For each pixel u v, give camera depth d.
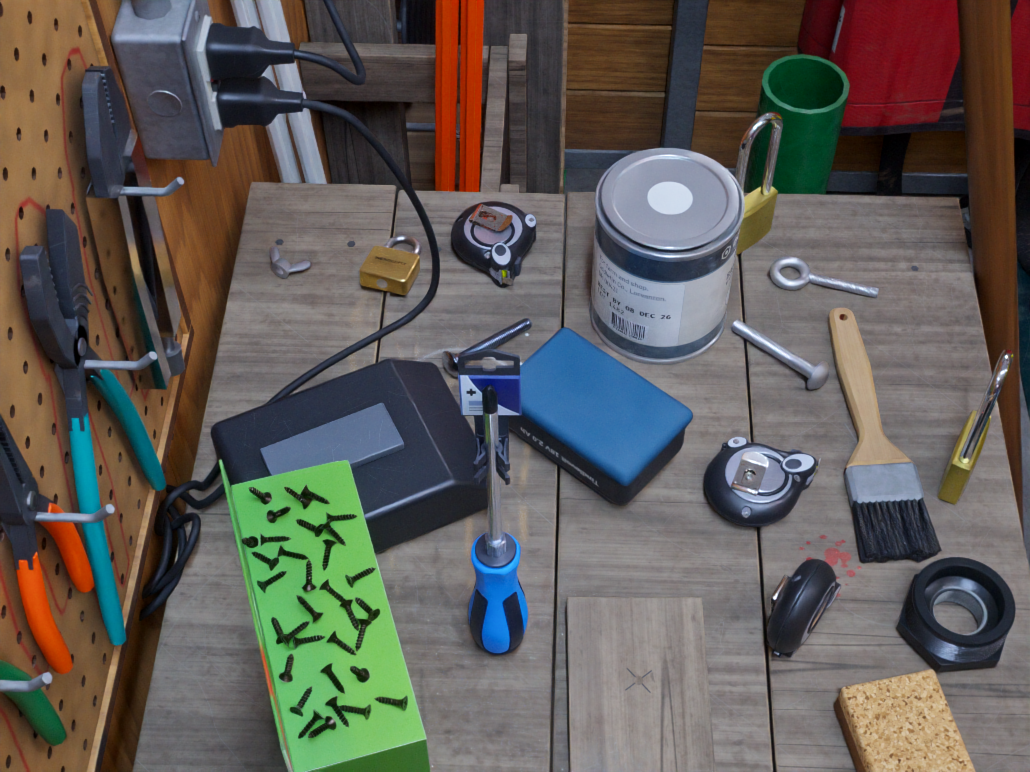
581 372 1.038
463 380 0.752
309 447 0.992
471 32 1.174
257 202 1.214
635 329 1.084
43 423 0.717
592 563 1.010
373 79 1.518
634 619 0.963
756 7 2.123
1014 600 0.990
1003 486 1.044
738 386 1.098
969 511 1.032
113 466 0.832
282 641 0.719
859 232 1.188
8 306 0.668
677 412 1.017
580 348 1.051
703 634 0.956
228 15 1.192
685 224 1.026
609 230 1.026
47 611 0.689
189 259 1.089
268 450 0.991
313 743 0.689
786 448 1.065
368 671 0.709
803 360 1.093
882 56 1.893
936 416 1.080
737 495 1.012
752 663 0.965
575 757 0.907
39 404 0.713
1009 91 1.003
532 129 1.647
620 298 1.067
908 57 1.896
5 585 0.673
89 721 0.801
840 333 1.110
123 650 0.847
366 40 1.553
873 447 1.048
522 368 1.041
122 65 0.898
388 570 1.007
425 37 1.735
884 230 1.189
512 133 1.543
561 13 1.515
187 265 1.083
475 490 1.001
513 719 0.942
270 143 1.307
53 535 0.717
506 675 0.961
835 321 1.117
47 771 0.736
